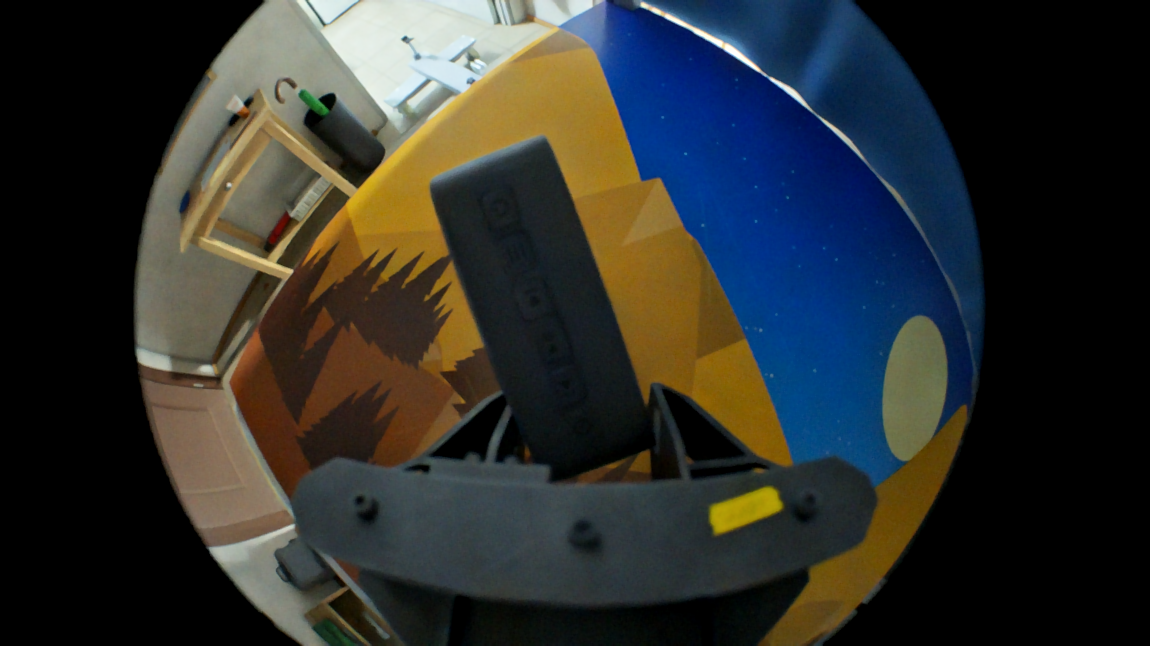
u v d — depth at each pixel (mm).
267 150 1159
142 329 745
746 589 55
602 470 447
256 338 545
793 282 461
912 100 252
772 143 503
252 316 1565
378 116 1583
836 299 448
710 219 491
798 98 979
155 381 835
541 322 97
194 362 1349
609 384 99
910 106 270
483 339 98
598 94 550
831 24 300
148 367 788
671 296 478
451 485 54
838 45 326
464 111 572
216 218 899
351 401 500
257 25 560
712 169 504
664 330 471
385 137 1646
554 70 570
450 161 554
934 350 399
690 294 475
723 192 496
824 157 489
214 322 1424
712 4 473
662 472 95
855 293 445
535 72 573
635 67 555
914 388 397
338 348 518
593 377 98
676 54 554
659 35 568
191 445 948
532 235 95
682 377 457
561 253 95
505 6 1553
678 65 549
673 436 85
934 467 345
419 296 516
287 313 543
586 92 553
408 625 52
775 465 81
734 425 437
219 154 812
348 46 1926
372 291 527
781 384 439
